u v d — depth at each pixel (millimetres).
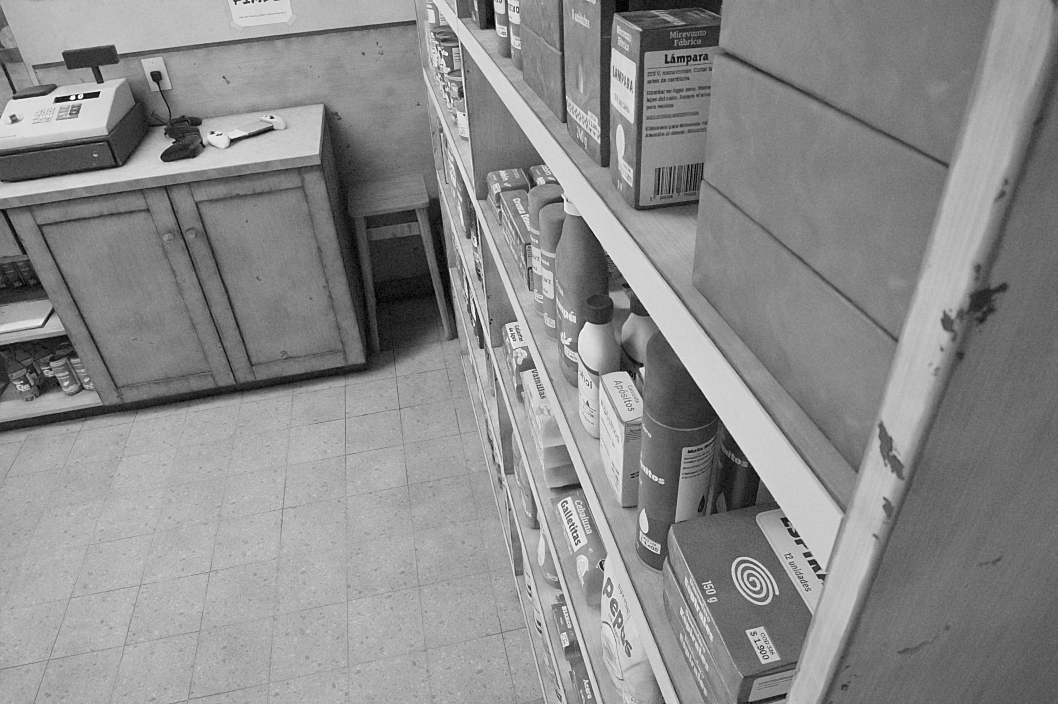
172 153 2216
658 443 503
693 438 491
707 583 460
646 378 488
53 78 2437
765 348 310
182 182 2166
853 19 215
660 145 433
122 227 2220
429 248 2716
